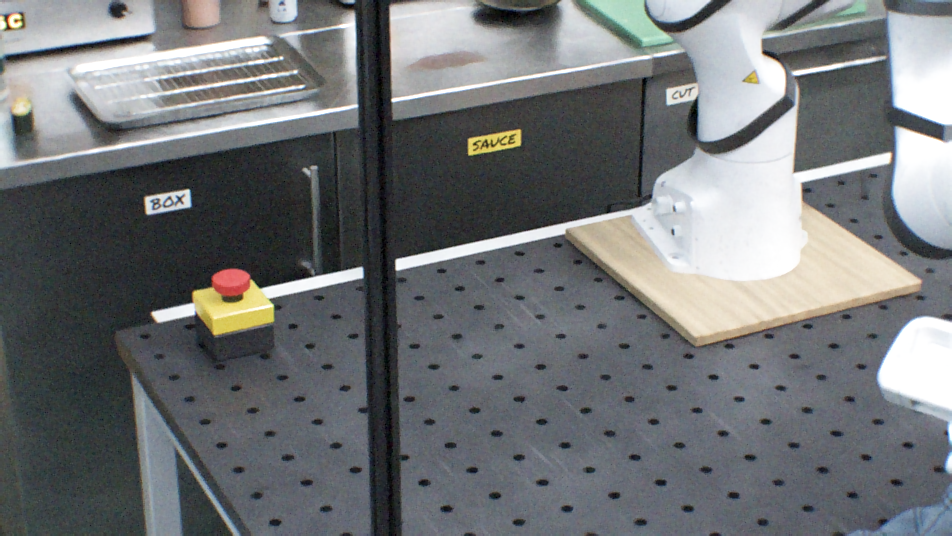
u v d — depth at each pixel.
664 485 1.920
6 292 2.715
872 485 1.909
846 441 1.980
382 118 1.442
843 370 2.107
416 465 1.941
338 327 2.192
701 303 2.212
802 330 2.186
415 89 2.844
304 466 1.939
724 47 2.135
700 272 2.274
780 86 2.181
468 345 2.155
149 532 2.282
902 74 1.828
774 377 2.094
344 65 2.929
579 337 2.171
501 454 1.959
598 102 2.997
